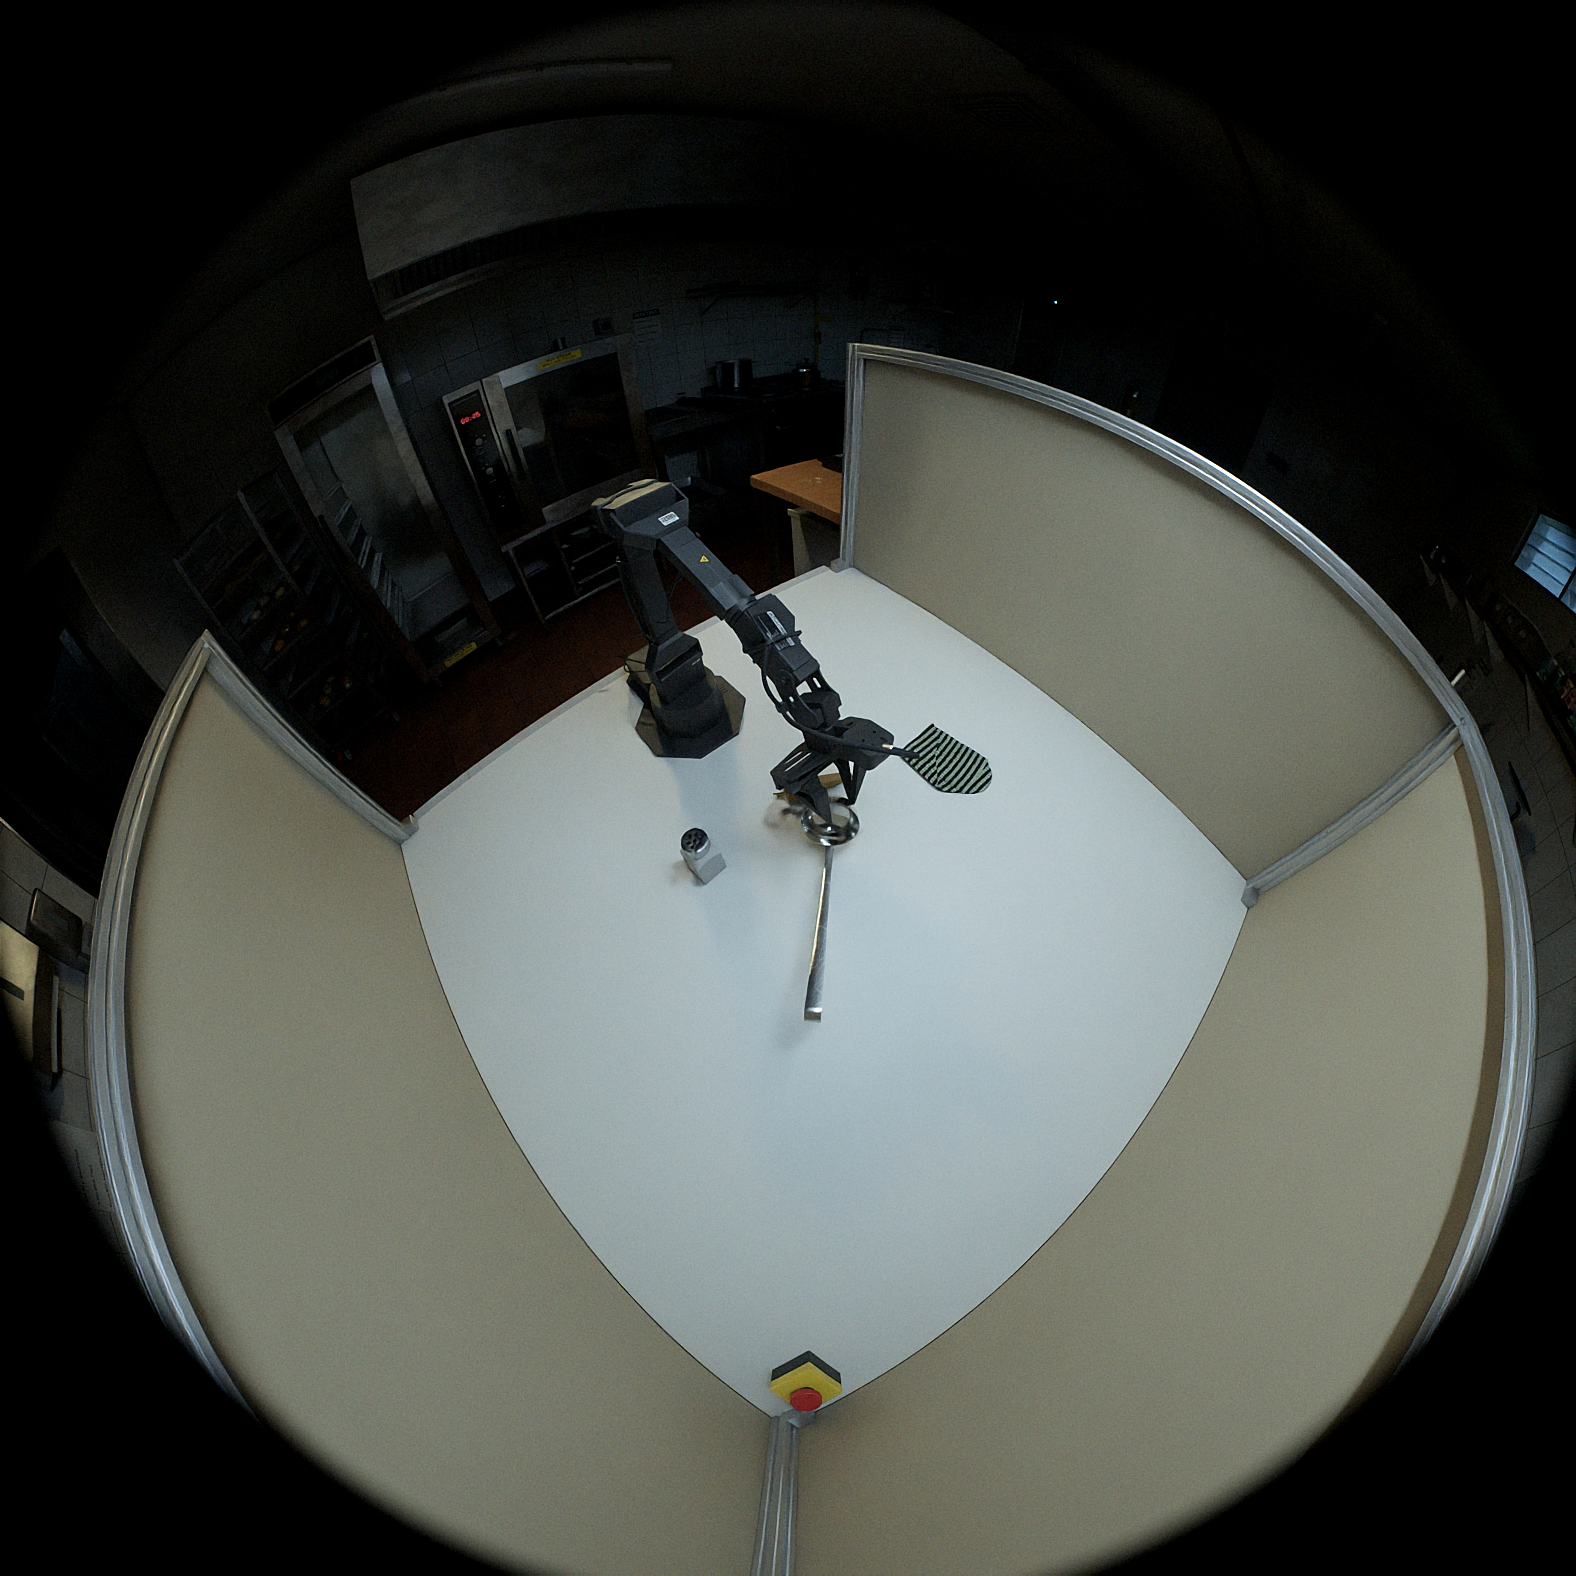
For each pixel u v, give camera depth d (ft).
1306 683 1.352
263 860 1.008
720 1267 1.343
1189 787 2.325
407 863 2.316
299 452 2.250
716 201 2.388
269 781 1.209
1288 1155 0.643
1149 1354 0.405
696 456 8.793
